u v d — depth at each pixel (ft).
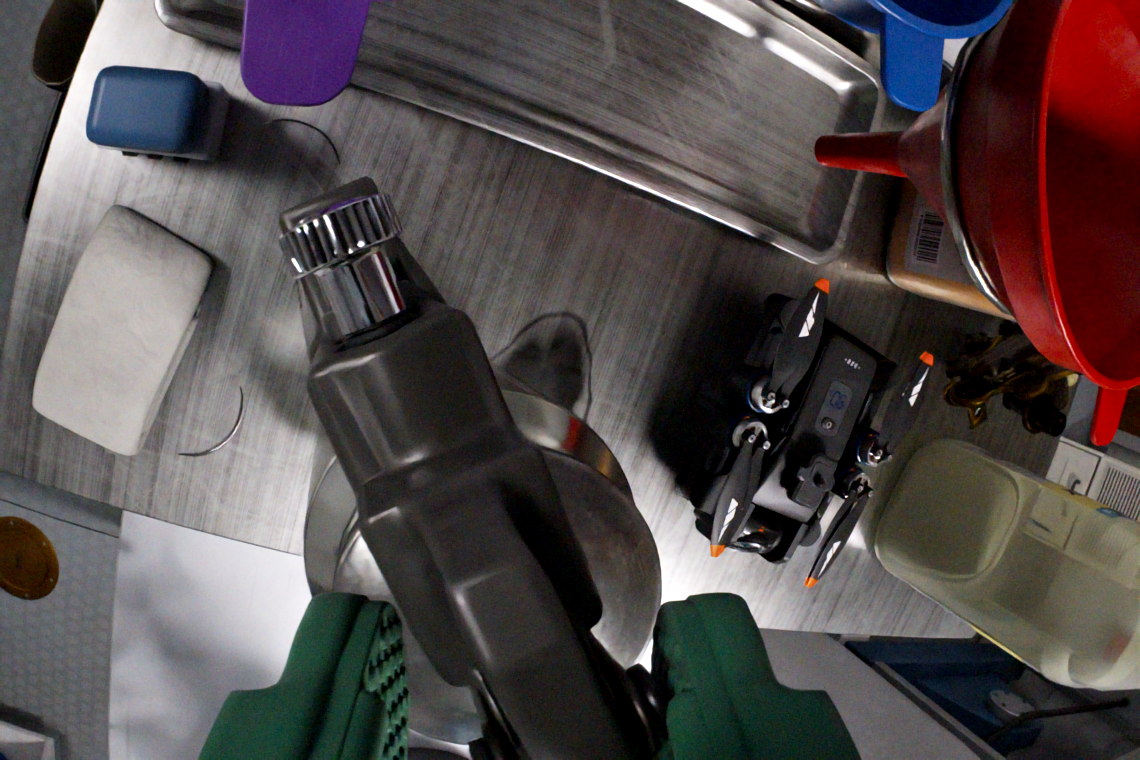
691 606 0.303
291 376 1.152
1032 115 0.570
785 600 1.635
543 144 1.128
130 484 1.092
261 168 1.058
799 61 1.303
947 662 6.124
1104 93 0.796
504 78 1.139
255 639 1.523
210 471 1.138
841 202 1.359
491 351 1.257
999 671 6.609
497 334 1.254
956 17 0.573
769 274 1.407
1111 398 0.701
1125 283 0.833
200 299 1.027
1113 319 0.820
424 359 0.292
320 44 0.365
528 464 0.272
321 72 0.369
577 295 1.285
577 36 1.160
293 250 0.285
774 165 1.340
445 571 0.234
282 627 1.539
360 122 1.094
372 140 1.107
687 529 1.483
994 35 0.646
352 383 0.287
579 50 1.167
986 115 0.625
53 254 0.965
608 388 1.347
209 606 1.469
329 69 0.370
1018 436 1.823
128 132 0.742
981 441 1.761
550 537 0.280
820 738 0.215
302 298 0.456
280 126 1.052
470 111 1.078
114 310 0.968
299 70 0.365
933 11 0.608
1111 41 0.731
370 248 0.292
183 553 1.424
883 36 0.509
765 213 1.352
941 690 5.795
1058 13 0.542
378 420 0.290
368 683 0.258
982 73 0.648
